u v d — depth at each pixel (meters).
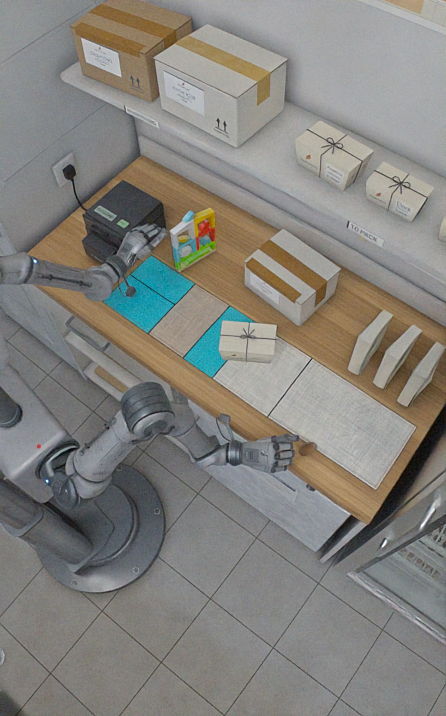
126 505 2.132
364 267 1.655
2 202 1.587
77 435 2.419
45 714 1.896
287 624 2.044
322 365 1.559
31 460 1.195
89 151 1.772
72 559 1.930
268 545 2.188
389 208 1.191
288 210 1.719
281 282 1.550
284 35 1.235
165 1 1.375
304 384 1.532
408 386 1.413
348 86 1.234
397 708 1.893
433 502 1.028
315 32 1.178
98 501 2.140
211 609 2.075
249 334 1.522
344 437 1.458
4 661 1.981
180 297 1.672
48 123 1.559
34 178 1.640
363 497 1.382
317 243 1.716
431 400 1.504
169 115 1.360
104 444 1.128
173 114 1.362
